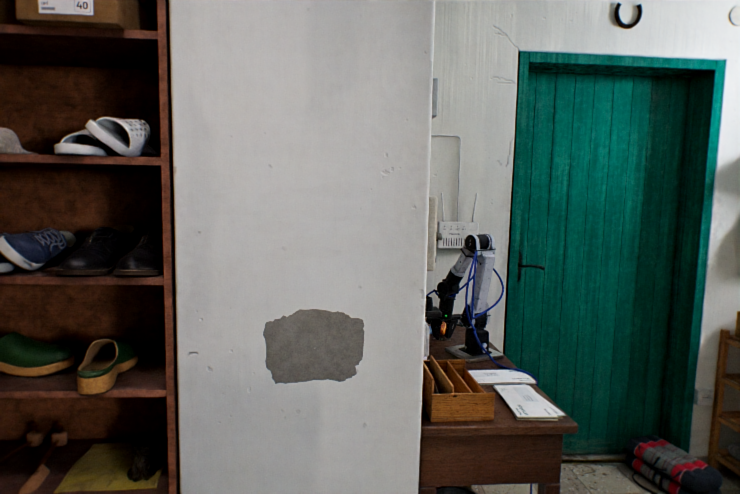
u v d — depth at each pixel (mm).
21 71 1366
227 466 1227
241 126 1142
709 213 2443
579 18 2294
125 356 1297
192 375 1196
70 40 1125
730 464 2449
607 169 2544
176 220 1155
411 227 1197
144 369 1319
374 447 1251
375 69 1151
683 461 2370
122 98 1394
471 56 2276
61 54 1248
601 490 2393
